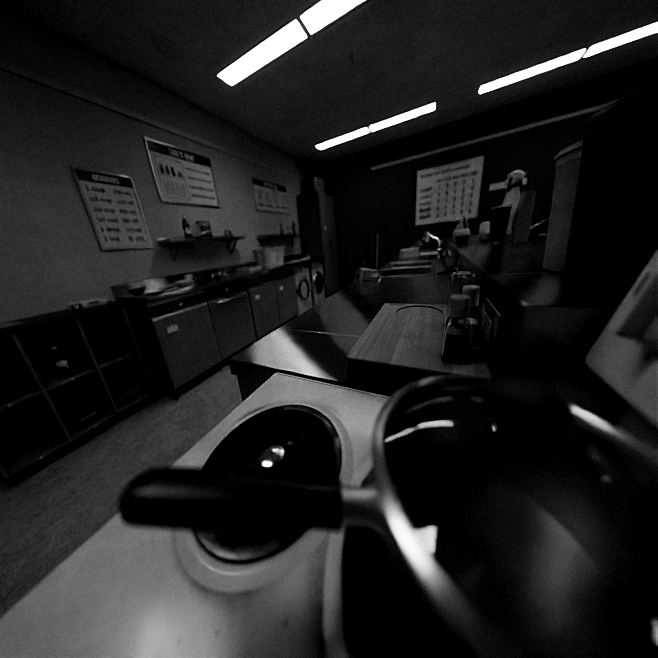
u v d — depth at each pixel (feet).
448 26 6.755
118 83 6.786
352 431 1.044
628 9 6.896
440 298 2.922
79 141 6.115
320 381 1.447
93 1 5.084
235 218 11.035
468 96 10.500
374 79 8.643
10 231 5.195
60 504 4.284
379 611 0.504
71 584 0.641
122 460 5.099
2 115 5.020
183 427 5.888
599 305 0.781
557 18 6.920
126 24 5.648
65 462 5.226
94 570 0.665
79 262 6.238
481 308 1.592
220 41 6.385
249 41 6.487
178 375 7.025
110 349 6.902
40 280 5.632
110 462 5.084
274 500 0.437
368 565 0.636
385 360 1.313
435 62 8.139
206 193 9.537
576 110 10.735
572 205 1.187
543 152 11.632
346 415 1.144
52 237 5.772
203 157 9.323
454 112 11.798
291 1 5.564
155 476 0.452
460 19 6.574
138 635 0.539
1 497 4.560
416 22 6.507
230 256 10.883
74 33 5.715
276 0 5.502
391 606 0.473
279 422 1.088
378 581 0.548
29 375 5.101
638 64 9.603
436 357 1.282
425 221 14.983
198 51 6.614
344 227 17.695
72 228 6.083
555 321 0.837
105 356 6.121
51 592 0.630
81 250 6.261
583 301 0.833
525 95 10.980
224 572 0.621
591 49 8.439
